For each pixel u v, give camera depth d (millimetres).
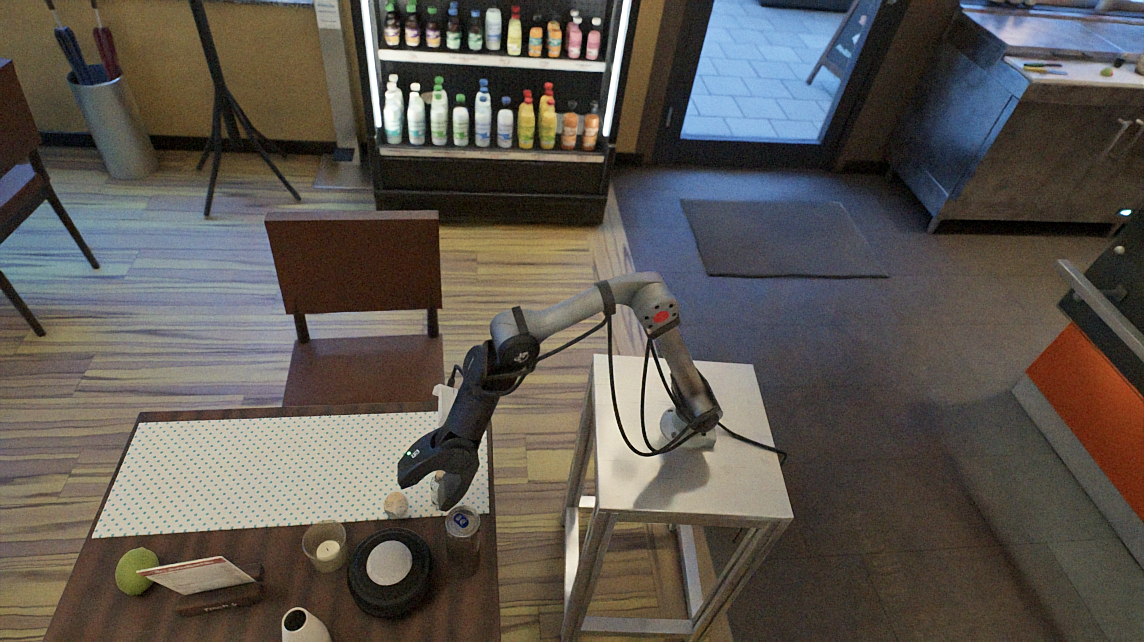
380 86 2824
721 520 1243
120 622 1017
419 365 1811
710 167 3629
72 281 2511
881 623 1886
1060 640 1906
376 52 2719
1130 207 3357
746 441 1348
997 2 3137
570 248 2980
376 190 2811
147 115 3072
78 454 2000
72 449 2010
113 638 1000
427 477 1250
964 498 2226
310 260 1666
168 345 2338
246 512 1163
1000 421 2497
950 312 2938
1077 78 2742
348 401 1699
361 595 1026
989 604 1962
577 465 1740
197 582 983
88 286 2501
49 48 2815
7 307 2385
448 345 2478
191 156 3184
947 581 2001
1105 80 2760
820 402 2470
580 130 3053
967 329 2865
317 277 1700
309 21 2851
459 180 2838
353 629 1045
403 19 2771
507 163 2803
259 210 2940
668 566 1942
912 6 3093
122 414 2116
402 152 2712
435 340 1884
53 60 2852
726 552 1993
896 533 2102
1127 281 2014
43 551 1784
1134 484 2111
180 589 996
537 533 1973
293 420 1310
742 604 1883
